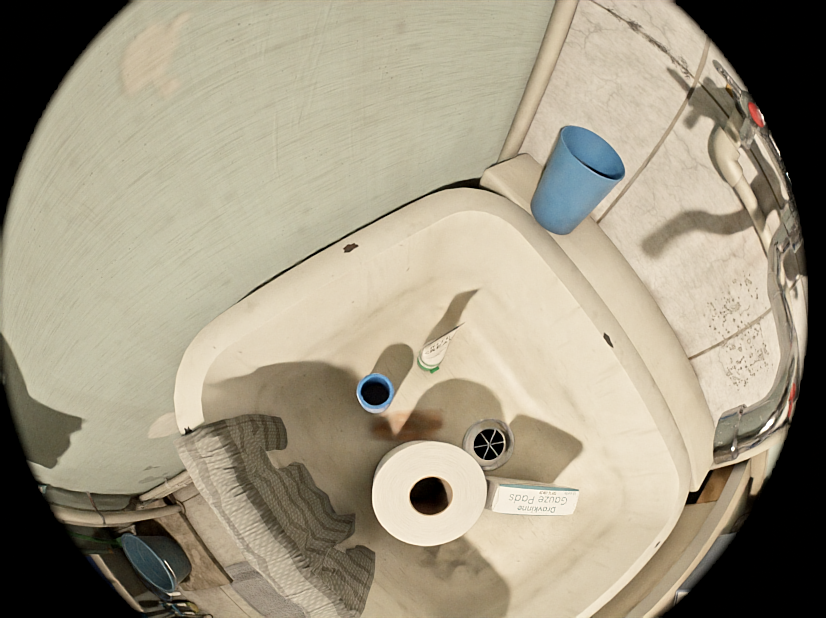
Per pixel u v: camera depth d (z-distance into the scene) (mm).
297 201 262
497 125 338
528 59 252
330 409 403
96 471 341
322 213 298
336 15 133
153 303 230
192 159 161
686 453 236
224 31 101
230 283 289
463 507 281
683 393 264
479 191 332
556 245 316
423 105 249
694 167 181
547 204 295
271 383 350
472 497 285
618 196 290
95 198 119
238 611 636
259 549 185
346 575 228
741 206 142
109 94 76
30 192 54
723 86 75
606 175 267
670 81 145
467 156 362
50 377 151
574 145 272
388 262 315
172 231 193
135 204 151
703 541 120
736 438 53
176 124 132
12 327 71
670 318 293
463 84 249
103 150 102
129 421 333
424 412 411
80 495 326
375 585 258
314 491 319
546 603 223
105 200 128
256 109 164
